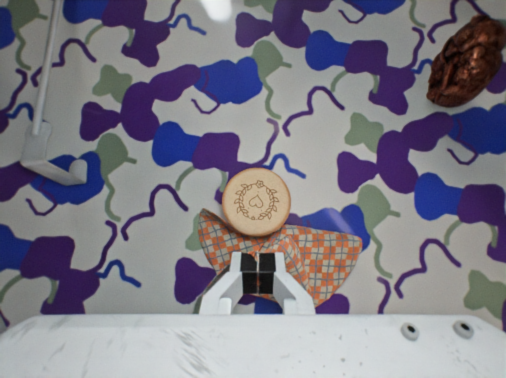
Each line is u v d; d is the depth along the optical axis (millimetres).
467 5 275
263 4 275
